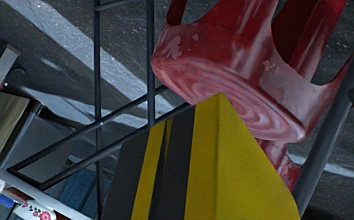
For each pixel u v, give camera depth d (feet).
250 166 0.214
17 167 6.415
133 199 0.192
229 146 0.201
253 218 0.189
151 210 0.180
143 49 8.284
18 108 17.244
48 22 9.352
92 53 9.745
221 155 0.188
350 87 2.499
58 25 9.234
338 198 10.434
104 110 13.589
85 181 28.067
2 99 18.413
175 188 0.183
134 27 7.652
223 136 0.200
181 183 0.183
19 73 14.716
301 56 4.464
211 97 0.222
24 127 16.827
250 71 2.940
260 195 0.209
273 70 2.979
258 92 2.978
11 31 11.117
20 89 16.961
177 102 9.918
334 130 2.453
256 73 2.947
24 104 17.068
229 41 2.953
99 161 6.986
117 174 0.214
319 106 3.180
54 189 29.576
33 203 5.250
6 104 17.912
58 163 18.255
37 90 15.654
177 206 0.173
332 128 2.455
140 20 7.320
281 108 3.039
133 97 11.088
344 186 9.539
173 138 0.212
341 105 2.479
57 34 9.734
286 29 4.177
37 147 17.712
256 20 2.947
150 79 5.796
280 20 4.205
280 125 3.301
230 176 0.187
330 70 5.945
